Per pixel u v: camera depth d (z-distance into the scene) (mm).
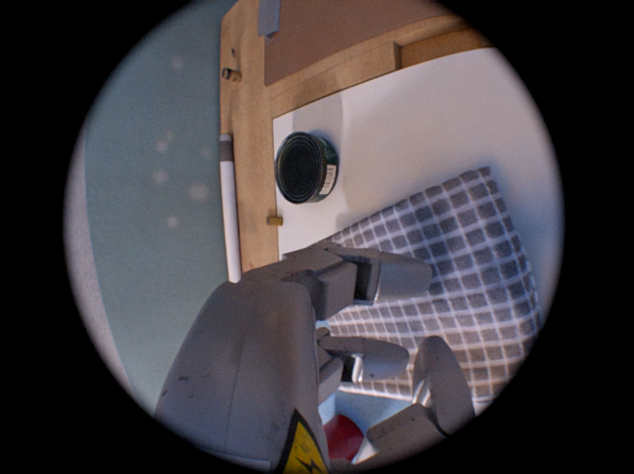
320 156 236
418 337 142
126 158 347
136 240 368
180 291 431
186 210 432
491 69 143
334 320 207
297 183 268
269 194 360
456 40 167
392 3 182
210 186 464
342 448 242
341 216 263
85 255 308
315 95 269
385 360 119
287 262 92
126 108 335
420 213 134
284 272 83
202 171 449
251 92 366
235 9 383
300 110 290
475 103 157
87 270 310
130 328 362
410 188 204
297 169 265
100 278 326
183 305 436
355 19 213
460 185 121
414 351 144
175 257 421
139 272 374
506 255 109
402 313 150
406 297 109
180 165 416
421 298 139
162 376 402
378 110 216
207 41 423
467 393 63
